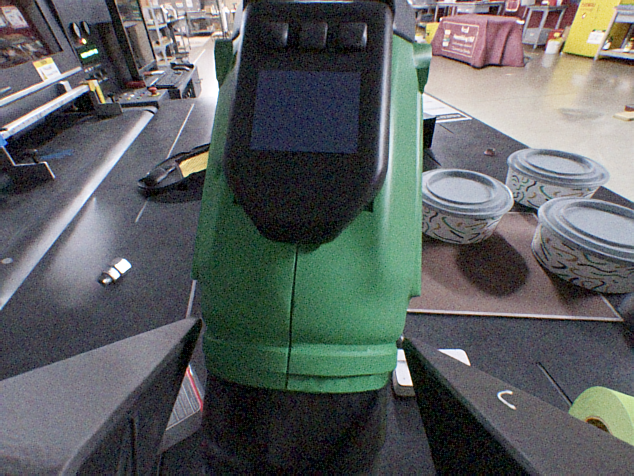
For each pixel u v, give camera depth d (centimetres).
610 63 620.6
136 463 6.0
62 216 78.8
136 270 59.5
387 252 8.1
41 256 68.3
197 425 33.9
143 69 179.8
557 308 48.3
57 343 47.3
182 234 68.0
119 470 5.5
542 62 654.8
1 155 86.4
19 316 51.8
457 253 59.1
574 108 412.5
